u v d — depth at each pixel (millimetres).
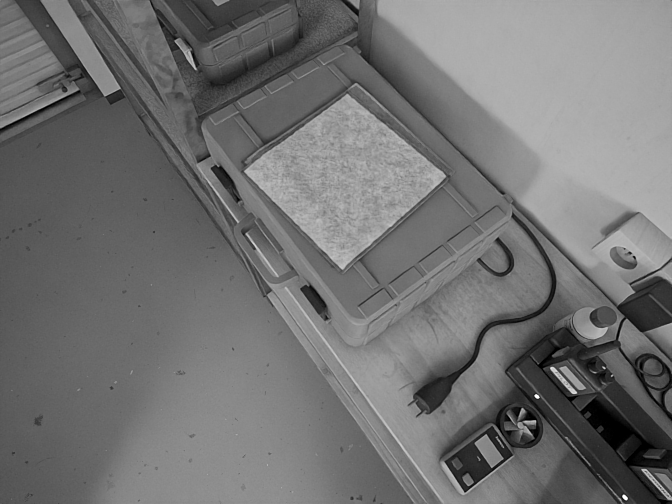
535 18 579
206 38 727
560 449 648
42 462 1449
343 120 683
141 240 1758
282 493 1418
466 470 615
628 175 596
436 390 649
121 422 1497
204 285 1687
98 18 885
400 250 606
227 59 762
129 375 1557
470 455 622
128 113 2000
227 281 1694
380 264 598
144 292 1675
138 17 566
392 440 1001
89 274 1701
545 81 621
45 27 1732
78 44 1731
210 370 1565
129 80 1326
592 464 614
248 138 676
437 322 720
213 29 737
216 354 1587
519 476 634
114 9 880
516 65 647
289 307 1120
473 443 628
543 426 660
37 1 1648
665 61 480
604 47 526
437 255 602
